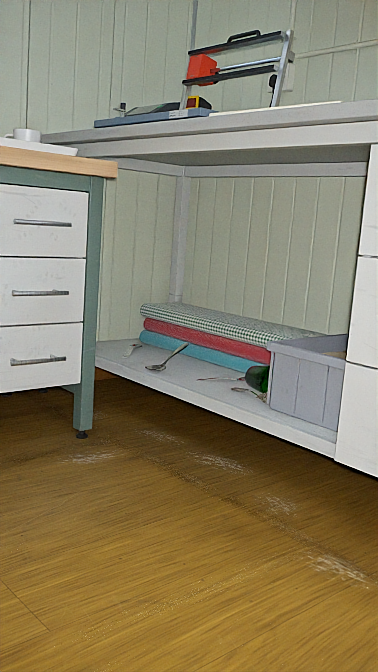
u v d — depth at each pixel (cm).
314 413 148.5
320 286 206.1
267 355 185.2
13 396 212.3
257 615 102.2
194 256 250.5
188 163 231.3
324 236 203.7
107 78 222.3
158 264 251.9
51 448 168.1
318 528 133.8
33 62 203.7
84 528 126.5
